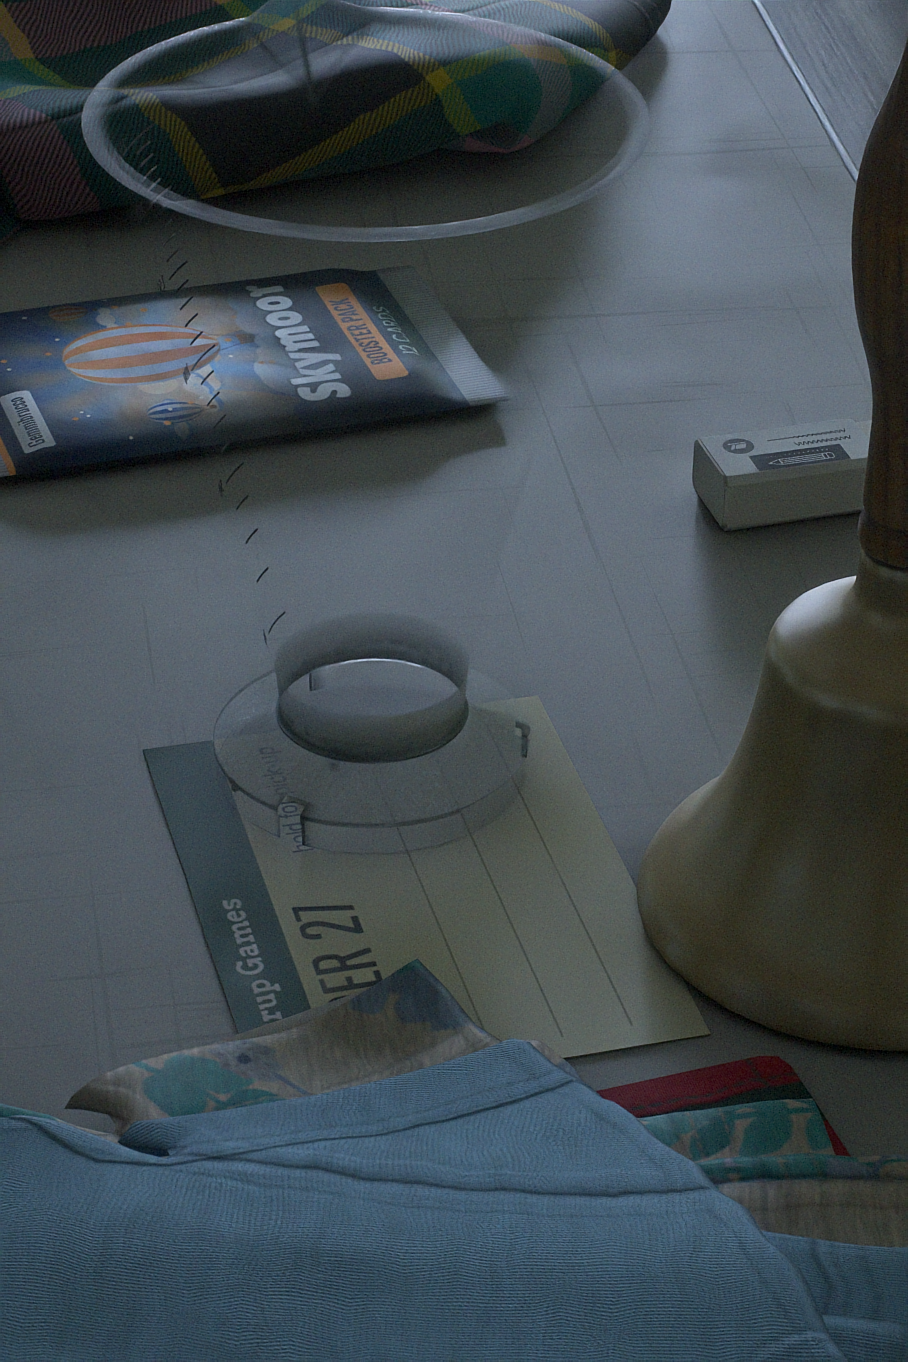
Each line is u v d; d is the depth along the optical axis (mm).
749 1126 578
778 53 956
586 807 658
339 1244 514
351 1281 508
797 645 602
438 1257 513
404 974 601
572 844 648
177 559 728
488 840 648
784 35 3313
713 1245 519
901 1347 516
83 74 896
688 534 743
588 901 634
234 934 622
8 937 621
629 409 787
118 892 632
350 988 611
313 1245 514
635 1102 586
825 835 600
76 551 730
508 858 644
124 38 910
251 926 625
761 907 607
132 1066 574
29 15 903
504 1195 529
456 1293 506
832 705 593
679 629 711
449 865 641
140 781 661
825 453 747
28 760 666
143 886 634
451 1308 504
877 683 592
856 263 570
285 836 647
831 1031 599
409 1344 498
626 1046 600
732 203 877
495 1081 571
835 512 748
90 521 740
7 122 845
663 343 814
